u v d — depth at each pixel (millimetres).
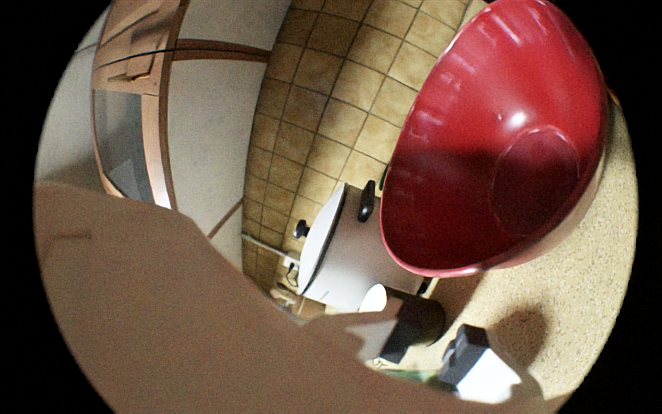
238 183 595
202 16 130
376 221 296
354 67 382
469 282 196
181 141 263
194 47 166
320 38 346
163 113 189
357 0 266
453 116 229
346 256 266
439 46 300
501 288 142
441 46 298
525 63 86
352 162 533
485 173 220
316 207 646
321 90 429
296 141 524
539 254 54
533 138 138
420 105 244
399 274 273
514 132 170
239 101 385
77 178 252
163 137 213
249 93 406
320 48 363
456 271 70
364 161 524
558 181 96
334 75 401
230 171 508
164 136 215
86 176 323
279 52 377
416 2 237
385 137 473
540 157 126
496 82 150
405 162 262
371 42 335
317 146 523
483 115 199
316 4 284
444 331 191
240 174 583
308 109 464
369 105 433
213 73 248
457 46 149
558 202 94
